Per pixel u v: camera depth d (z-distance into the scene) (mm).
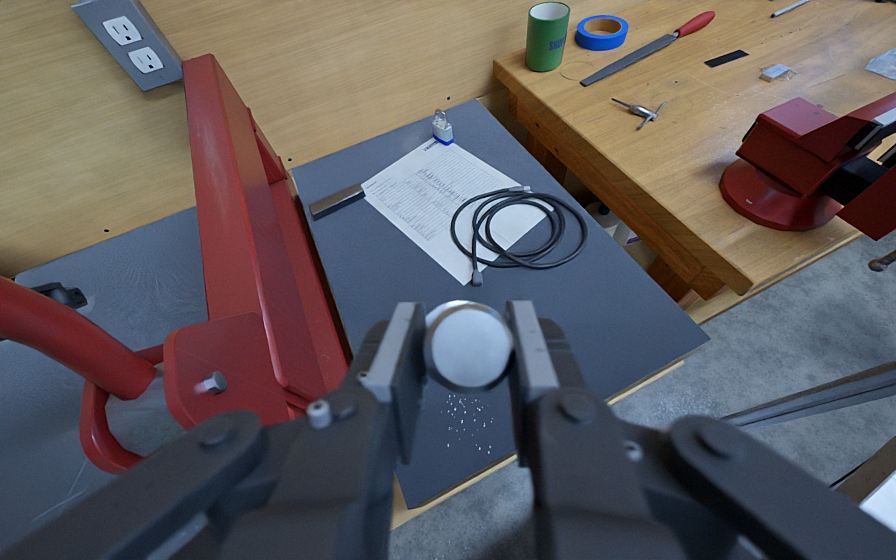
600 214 1157
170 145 670
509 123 992
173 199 748
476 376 72
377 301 514
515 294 497
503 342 74
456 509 1118
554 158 927
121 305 559
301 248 610
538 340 77
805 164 446
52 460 442
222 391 195
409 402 77
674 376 1259
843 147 400
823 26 737
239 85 645
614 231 1191
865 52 678
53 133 583
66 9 490
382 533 59
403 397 71
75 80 547
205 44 581
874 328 1274
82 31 511
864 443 1098
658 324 453
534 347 74
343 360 496
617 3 855
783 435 1131
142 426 164
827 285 1377
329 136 793
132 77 533
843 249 1450
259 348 263
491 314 75
